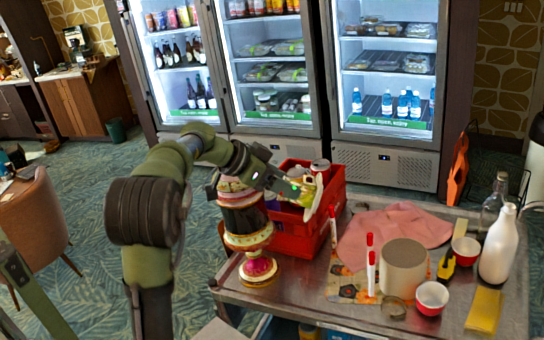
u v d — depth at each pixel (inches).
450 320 34.40
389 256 35.44
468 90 85.35
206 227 110.49
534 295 79.86
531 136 91.22
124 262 16.00
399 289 35.84
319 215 41.09
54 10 151.98
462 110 89.19
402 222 43.74
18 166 163.35
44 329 87.64
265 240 36.53
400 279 34.98
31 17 148.79
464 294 36.39
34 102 178.48
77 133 171.41
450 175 91.47
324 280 39.82
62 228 93.50
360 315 36.07
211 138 25.90
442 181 104.22
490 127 122.44
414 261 34.63
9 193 109.46
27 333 87.10
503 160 121.63
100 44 156.51
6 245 18.58
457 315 34.70
